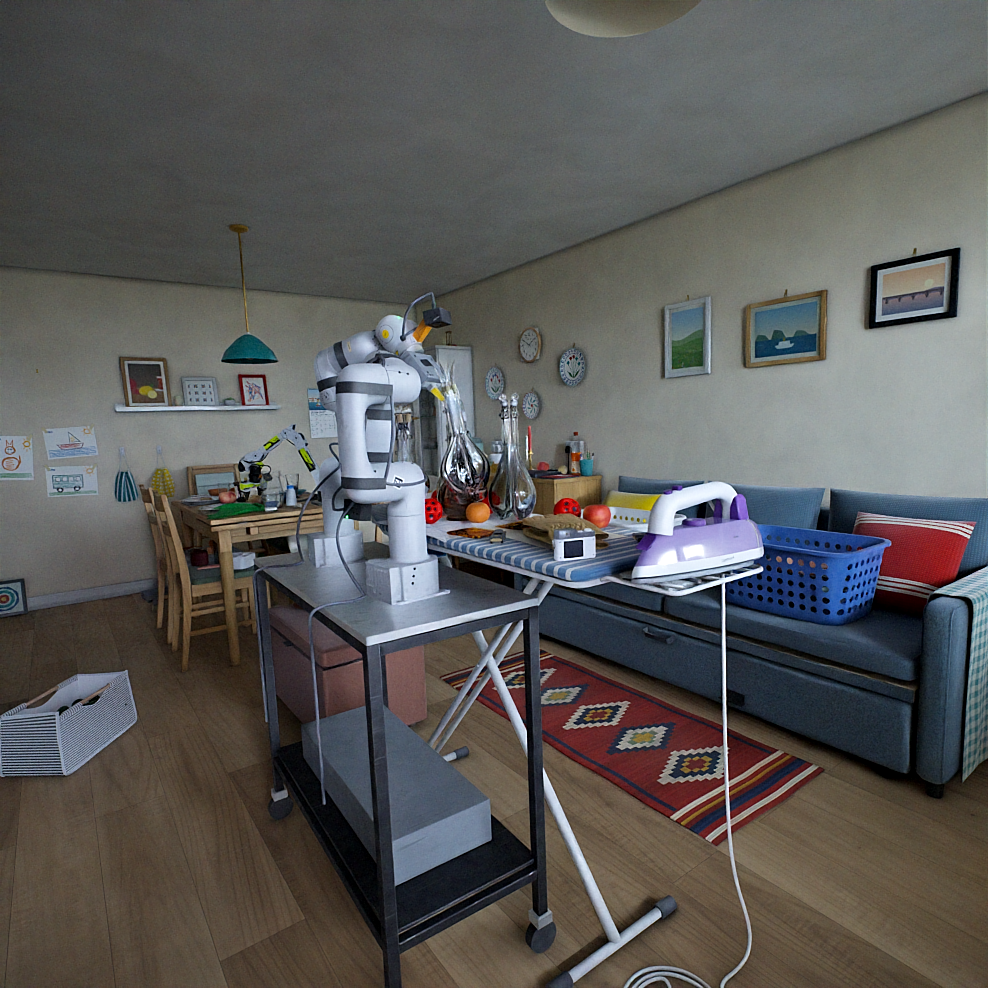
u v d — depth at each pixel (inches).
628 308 148.22
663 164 111.62
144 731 96.92
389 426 53.09
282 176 110.63
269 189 116.30
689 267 133.40
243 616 147.13
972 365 94.82
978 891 58.90
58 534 171.47
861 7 70.26
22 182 108.95
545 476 157.20
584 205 131.27
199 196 118.41
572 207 132.22
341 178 112.49
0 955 55.55
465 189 119.94
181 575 119.26
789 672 84.92
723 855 64.92
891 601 87.32
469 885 50.13
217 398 191.06
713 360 131.04
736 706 92.33
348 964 53.30
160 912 59.89
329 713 85.45
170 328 183.61
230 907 60.20
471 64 78.52
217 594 178.74
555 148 103.48
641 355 146.52
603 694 103.60
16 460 164.69
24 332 163.56
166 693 110.98
